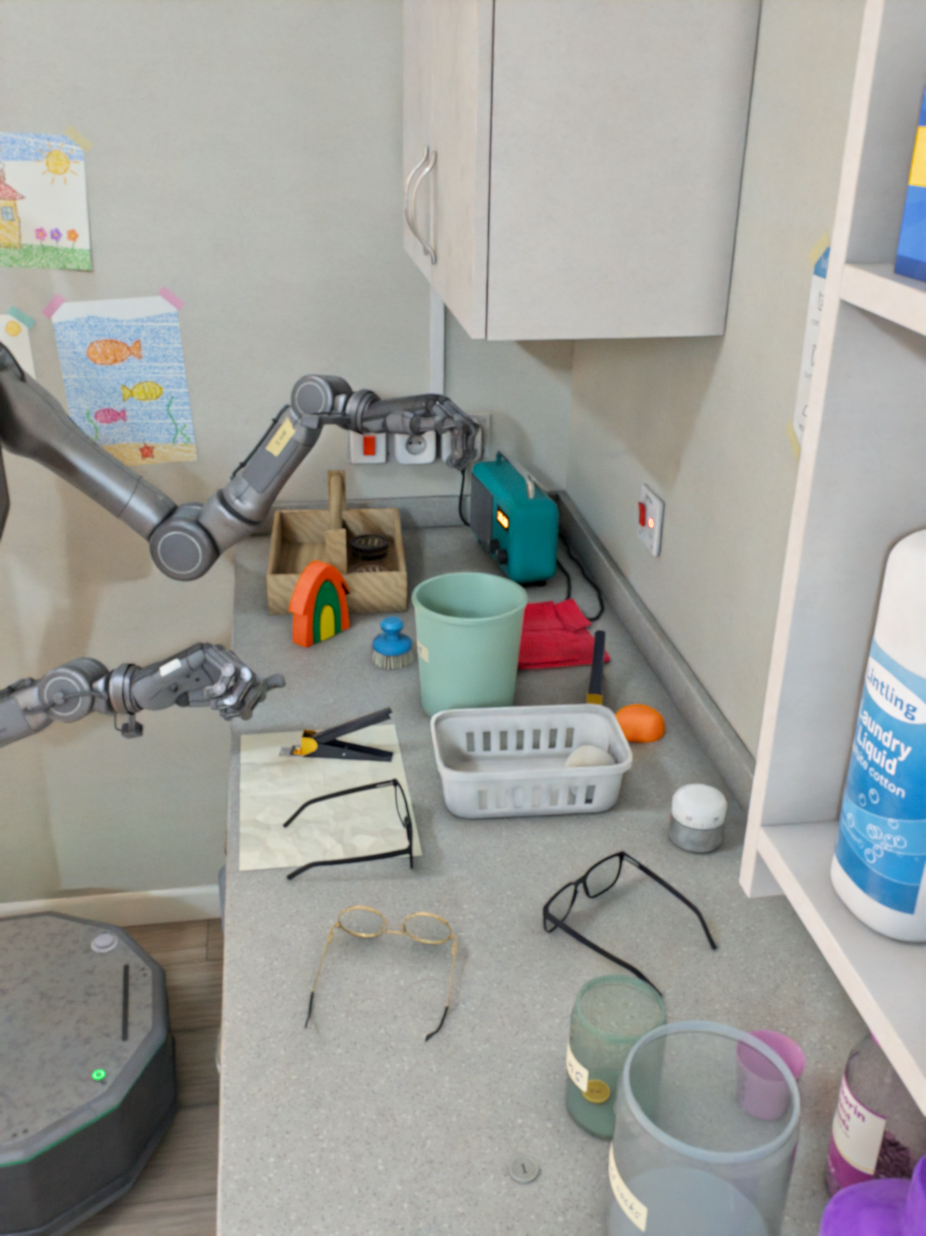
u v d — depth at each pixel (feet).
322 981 3.935
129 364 6.951
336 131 6.590
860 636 2.437
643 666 5.963
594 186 4.565
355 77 6.488
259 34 6.326
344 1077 3.572
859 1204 2.394
